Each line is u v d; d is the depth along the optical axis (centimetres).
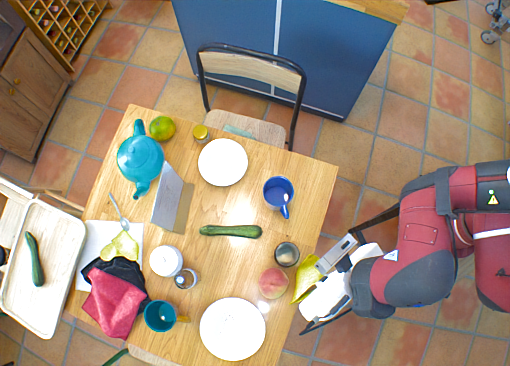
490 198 42.2
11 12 121.1
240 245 96.6
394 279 46.1
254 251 96.1
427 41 200.5
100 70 197.7
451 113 186.5
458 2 212.1
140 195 90.2
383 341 154.7
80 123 188.5
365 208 172.8
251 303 92.3
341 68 136.8
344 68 136.0
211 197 100.3
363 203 173.5
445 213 44.7
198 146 104.4
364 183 176.5
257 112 187.5
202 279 94.2
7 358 151.6
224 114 138.0
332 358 153.5
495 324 152.7
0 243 114.7
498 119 185.6
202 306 92.2
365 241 155.5
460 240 90.2
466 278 161.1
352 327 157.4
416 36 201.5
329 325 158.0
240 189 100.7
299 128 184.8
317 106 175.0
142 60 198.4
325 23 114.1
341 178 177.4
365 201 173.8
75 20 185.2
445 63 196.0
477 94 190.2
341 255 59.9
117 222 98.6
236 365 87.6
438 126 184.3
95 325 90.6
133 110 108.1
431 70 194.6
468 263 95.5
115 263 91.3
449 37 202.0
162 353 88.6
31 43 143.6
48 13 153.2
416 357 151.2
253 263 95.2
